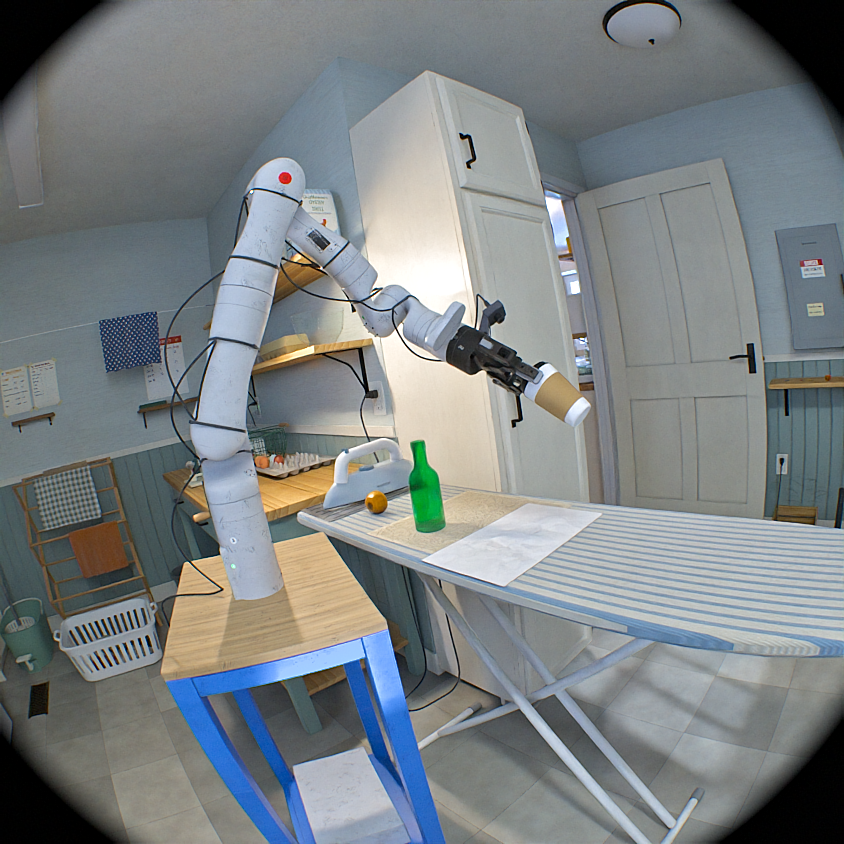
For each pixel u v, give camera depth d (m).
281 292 1.814
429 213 1.198
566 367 1.398
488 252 1.165
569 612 0.557
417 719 1.373
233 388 0.661
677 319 2.098
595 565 0.649
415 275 1.294
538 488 1.297
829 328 1.491
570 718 1.227
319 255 0.768
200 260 2.712
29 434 2.000
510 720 1.288
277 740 1.292
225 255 2.492
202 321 2.743
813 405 1.698
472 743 1.210
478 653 0.920
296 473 1.697
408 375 1.410
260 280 0.668
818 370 1.646
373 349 1.518
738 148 1.663
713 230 1.831
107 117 1.235
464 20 1.194
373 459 1.651
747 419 1.911
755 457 1.891
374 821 0.723
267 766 1.152
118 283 2.359
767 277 1.770
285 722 1.396
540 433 1.302
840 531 0.478
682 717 1.053
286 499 1.356
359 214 1.431
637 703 1.197
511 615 1.269
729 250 1.786
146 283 2.482
